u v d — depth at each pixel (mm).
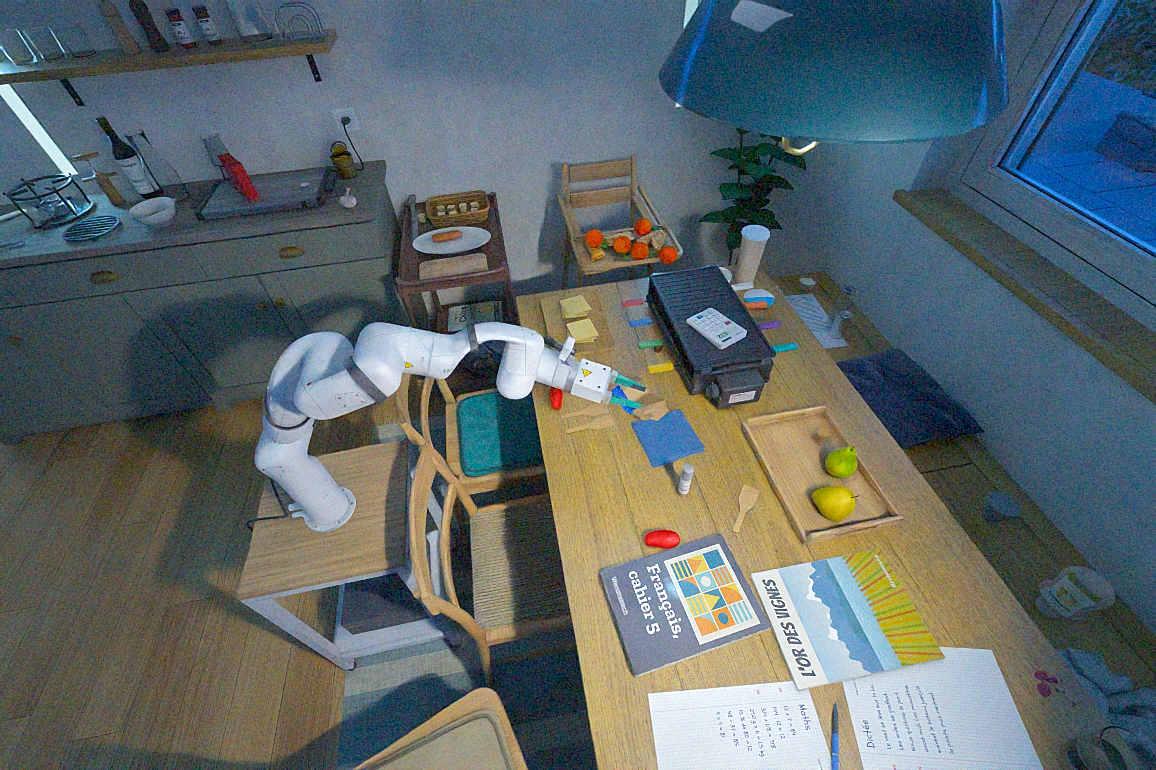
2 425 2227
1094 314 1281
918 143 1666
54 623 1782
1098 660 1183
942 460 1576
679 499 1194
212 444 2305
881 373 1681
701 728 886
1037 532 1406
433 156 2166
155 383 2229
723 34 528
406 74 1929
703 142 2347
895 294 1877
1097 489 1297
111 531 2021
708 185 2514
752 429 1318
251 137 1983
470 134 2130
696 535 1131
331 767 1474
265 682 1632
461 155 2185
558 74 2028
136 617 1787
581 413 1378
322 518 1225
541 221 2485
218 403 2397
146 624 1769
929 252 1695
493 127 2127
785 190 2476
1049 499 1426
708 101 542
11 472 2237
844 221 2089
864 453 1262
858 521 1133
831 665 938
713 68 537
